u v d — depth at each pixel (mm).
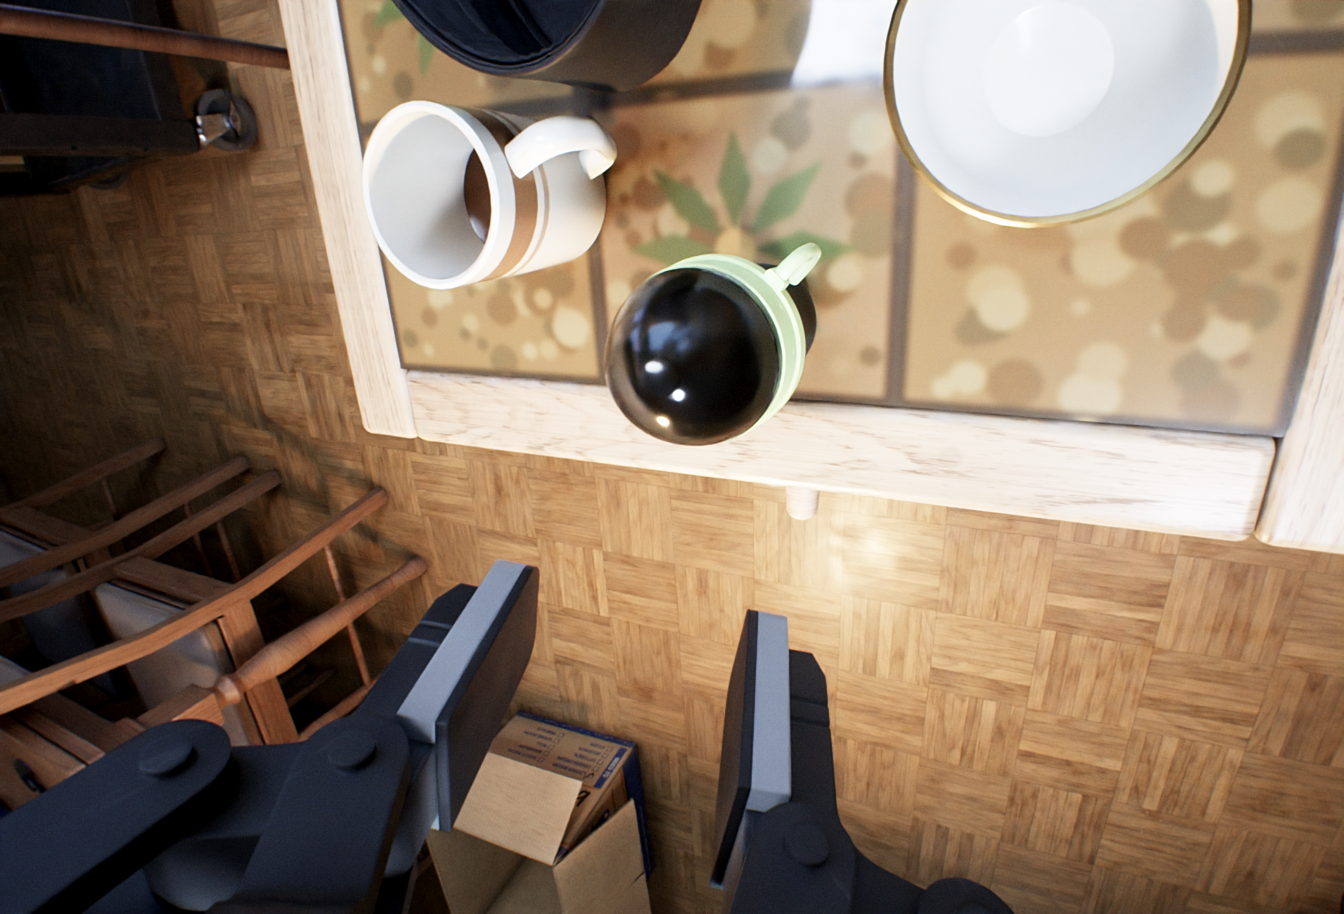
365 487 1556
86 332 1840
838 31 293
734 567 1219
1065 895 1180
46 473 2265
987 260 301
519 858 1634
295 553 1325
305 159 1296
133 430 1907
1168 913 1109
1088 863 1139
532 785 1314
